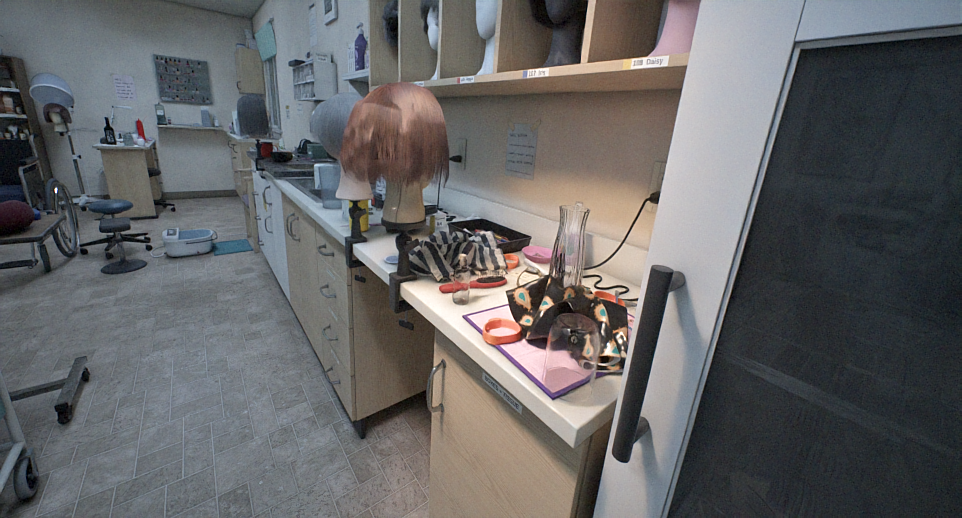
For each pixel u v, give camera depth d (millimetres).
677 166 393
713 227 372
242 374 1915
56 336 2107
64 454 1415
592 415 516
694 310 397
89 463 1387
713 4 349
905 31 262
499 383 665
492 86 1088
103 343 2077
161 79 4937
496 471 708
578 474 539
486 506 753
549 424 531
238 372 1927
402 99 727
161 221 4318
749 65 333
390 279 907
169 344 2111
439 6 1128
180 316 2400
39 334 2113
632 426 415
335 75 2731
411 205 829
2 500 1239
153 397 1721
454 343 777
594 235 1075
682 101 381
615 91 988
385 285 1452
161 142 5131
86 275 2861
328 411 1716
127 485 1318
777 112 324
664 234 413
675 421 429
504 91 1203
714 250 374
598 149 1051
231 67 5404
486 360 640
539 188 1251
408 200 824
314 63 2624
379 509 1300
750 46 331
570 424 499
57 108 4018
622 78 769
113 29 4576
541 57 1044
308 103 3473
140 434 1524
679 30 663
